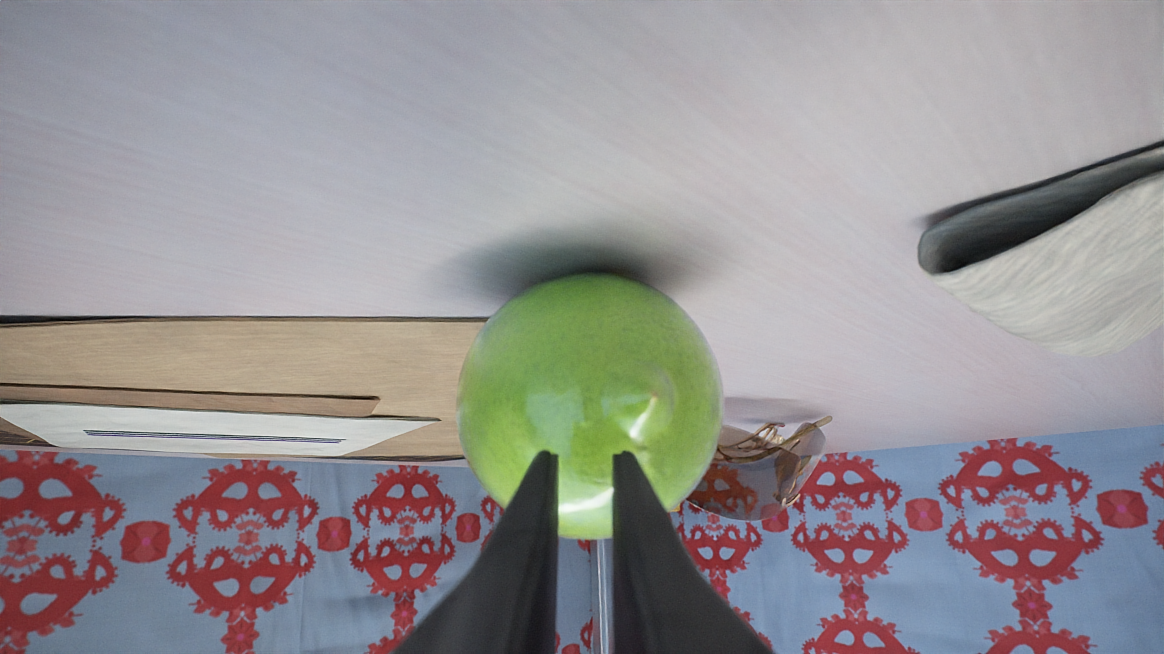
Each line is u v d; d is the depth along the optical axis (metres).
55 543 0.455
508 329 0.115
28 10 0.059
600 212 0.106
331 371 0.207
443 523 0.695
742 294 0.150
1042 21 0.065
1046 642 0.544
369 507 0.638
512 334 0.113
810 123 0.082
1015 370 0.256
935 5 0.063
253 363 0.192
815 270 0.136
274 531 0.568
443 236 0.113
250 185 0.094
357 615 0.606
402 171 0.091
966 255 0.119
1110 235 0.096
